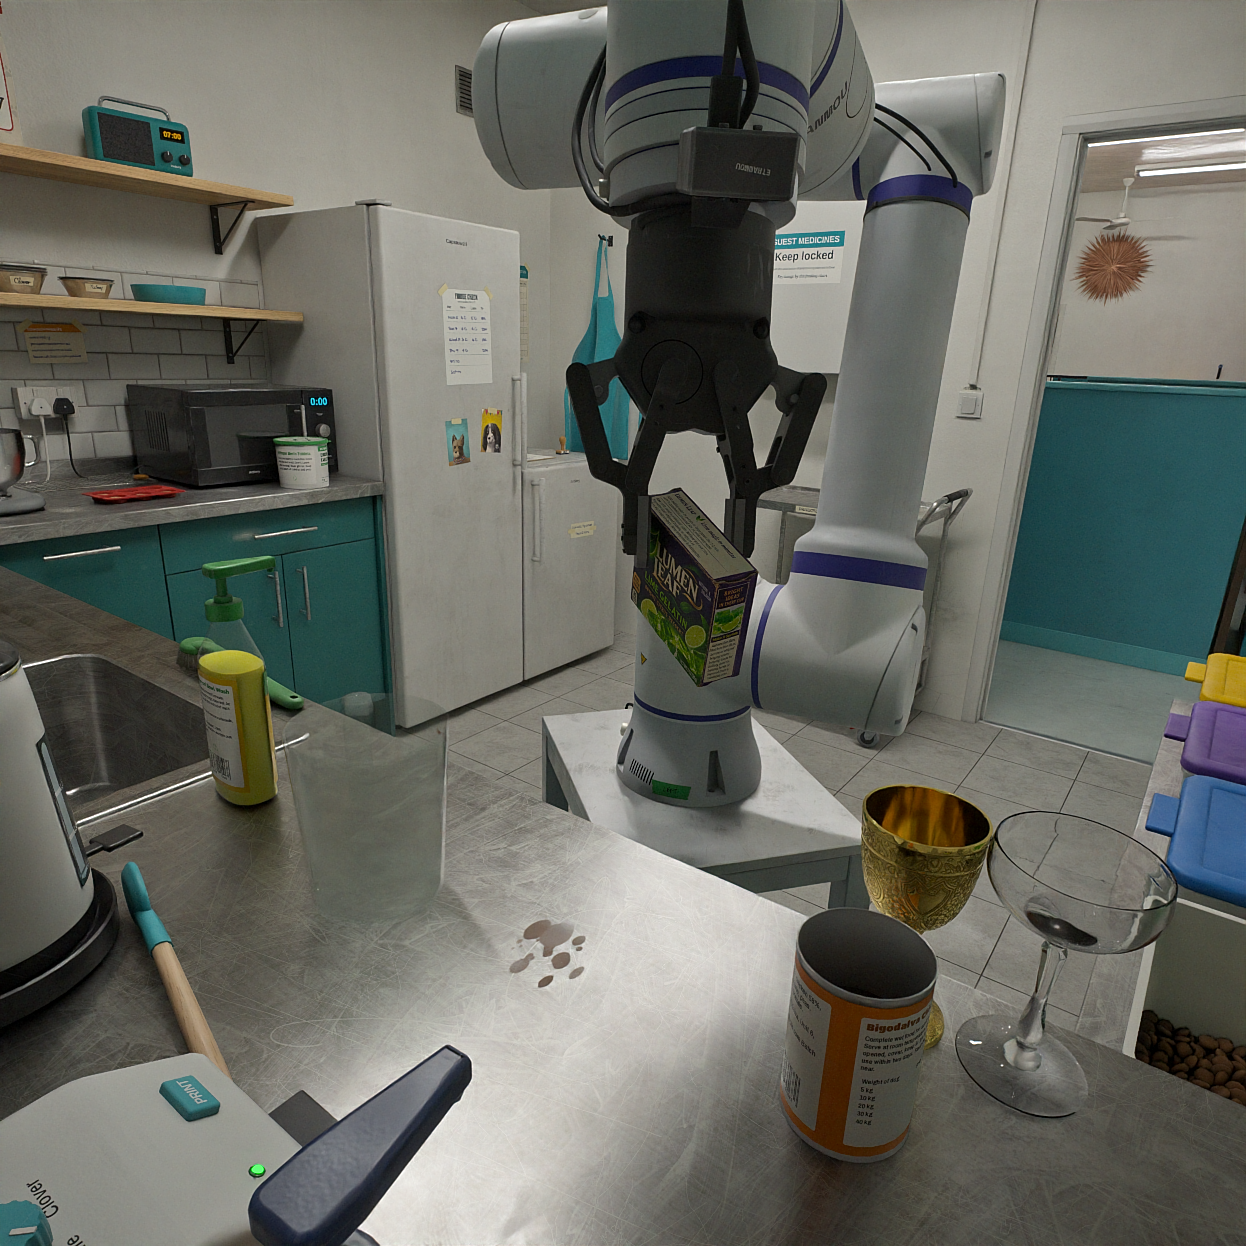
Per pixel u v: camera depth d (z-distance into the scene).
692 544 0.428
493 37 0.539
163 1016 0.537
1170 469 3.679
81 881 0.577
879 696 0.929
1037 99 2.654
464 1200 0.427
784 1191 0.437
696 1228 0.417
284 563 2.500
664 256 0.394
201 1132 0.356
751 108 0.330
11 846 0.521
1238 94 2.372
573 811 1.125
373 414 2.654
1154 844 1.311
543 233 3.855
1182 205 9.652
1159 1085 0.510
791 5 0.371
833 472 0.974
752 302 0.401
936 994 0.578
